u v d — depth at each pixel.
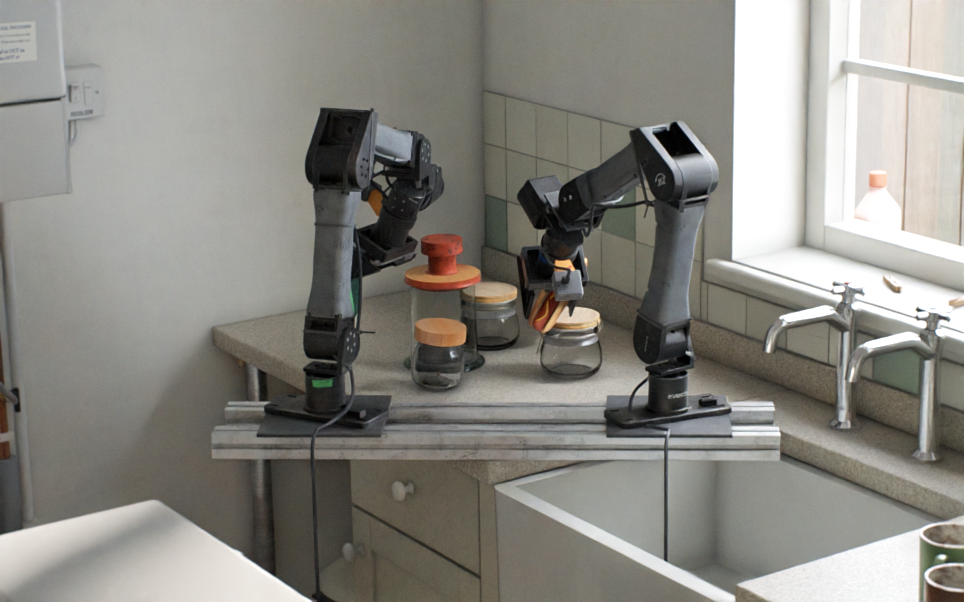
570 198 3.364
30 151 3.380
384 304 4.094
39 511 3.856
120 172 3.803
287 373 3.745
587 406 3.368
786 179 3.681
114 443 3.911
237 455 3.267
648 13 3.732
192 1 3.810
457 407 3.365
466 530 3.375
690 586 2.879
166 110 3.827
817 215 3.695
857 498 3.212
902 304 3.368
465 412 3.355
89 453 3.887
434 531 3.459
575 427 3.265
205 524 4.056
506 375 3.655
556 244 3.409
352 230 3.297
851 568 2.829
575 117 3.950
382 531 3.605
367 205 4.106
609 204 3.344
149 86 3.799
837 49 3.615
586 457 3.241
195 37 3.829
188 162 3.874
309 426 3.269
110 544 1.402
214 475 4.044
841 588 2.766
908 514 3.125
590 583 3.074
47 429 3.830
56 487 3.865
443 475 3.407
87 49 3.719
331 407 3.293
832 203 3.685
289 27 3.930
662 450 3.233
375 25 4.031
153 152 3.831
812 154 3.680
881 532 3.179
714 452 3.229
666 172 3.137
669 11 3.683
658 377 3.272
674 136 3.213
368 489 3.621
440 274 3.662
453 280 3.635
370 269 3.556
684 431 3.221
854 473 3.236
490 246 4.274
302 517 4.176
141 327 3.892
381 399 3.390
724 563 3.499
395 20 4.053
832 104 3.636
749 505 3.427
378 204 3.561
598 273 3.970
